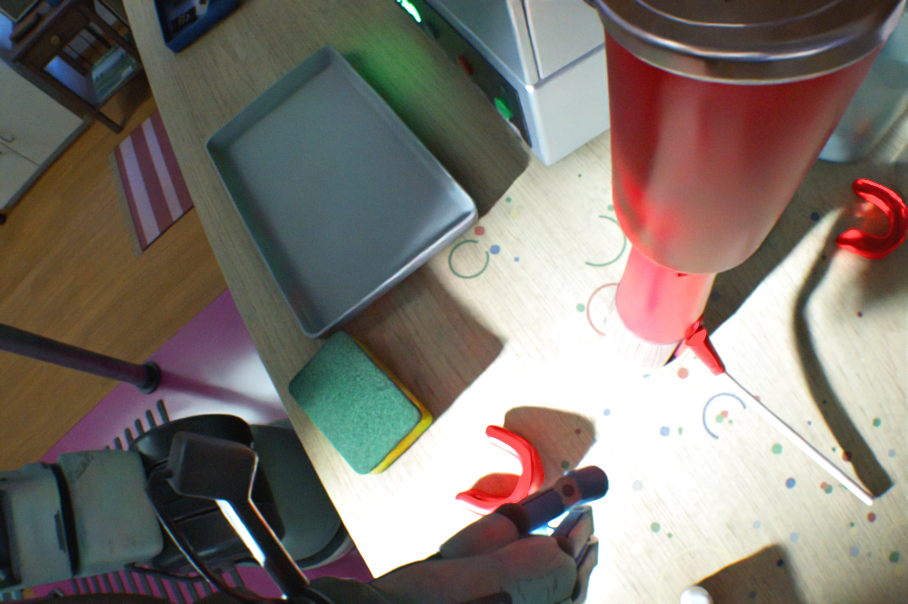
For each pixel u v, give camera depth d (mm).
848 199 353
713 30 81
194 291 1613
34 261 1954
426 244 443
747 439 333
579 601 222
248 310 480
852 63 73
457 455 390
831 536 294
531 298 408
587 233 410
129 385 803
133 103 2035
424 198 456
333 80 530
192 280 1628
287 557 168
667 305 242
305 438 428
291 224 490
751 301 358
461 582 184
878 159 352
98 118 1883
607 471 356
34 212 2060
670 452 347
